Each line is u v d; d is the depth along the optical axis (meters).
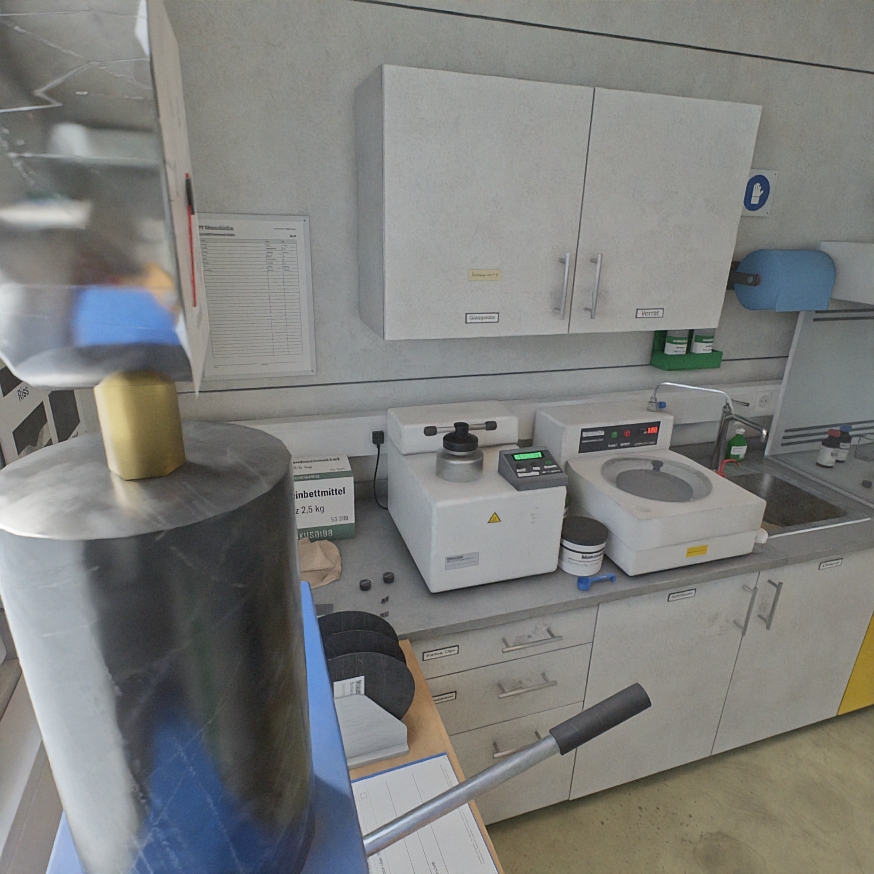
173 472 0.147
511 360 1.962
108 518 0.124
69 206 0.091
